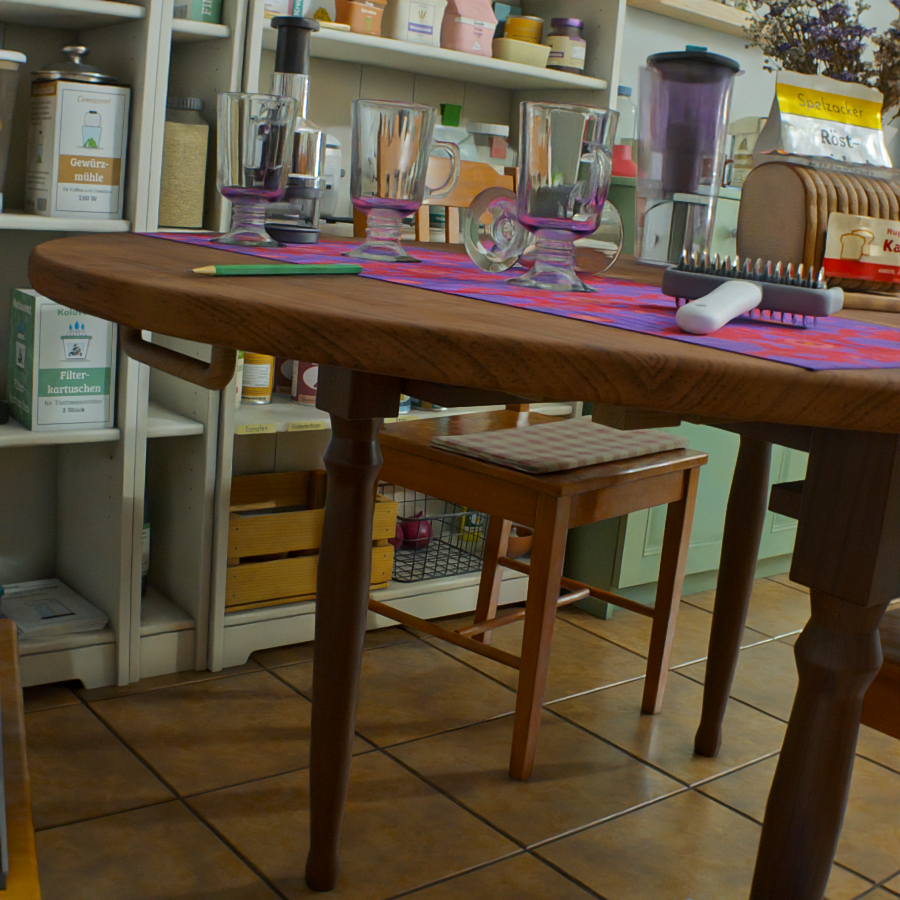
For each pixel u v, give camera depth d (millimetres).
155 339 2020
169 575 2030
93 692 1846
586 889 1435
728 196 2328
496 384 582
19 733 753
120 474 1814
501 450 1707
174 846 1438
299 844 1477
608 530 2393
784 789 835
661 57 1405
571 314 711
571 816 1611
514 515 1661
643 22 2697
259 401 2090
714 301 685
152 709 1812
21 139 1857
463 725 1873
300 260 955
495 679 2065
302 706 1883
